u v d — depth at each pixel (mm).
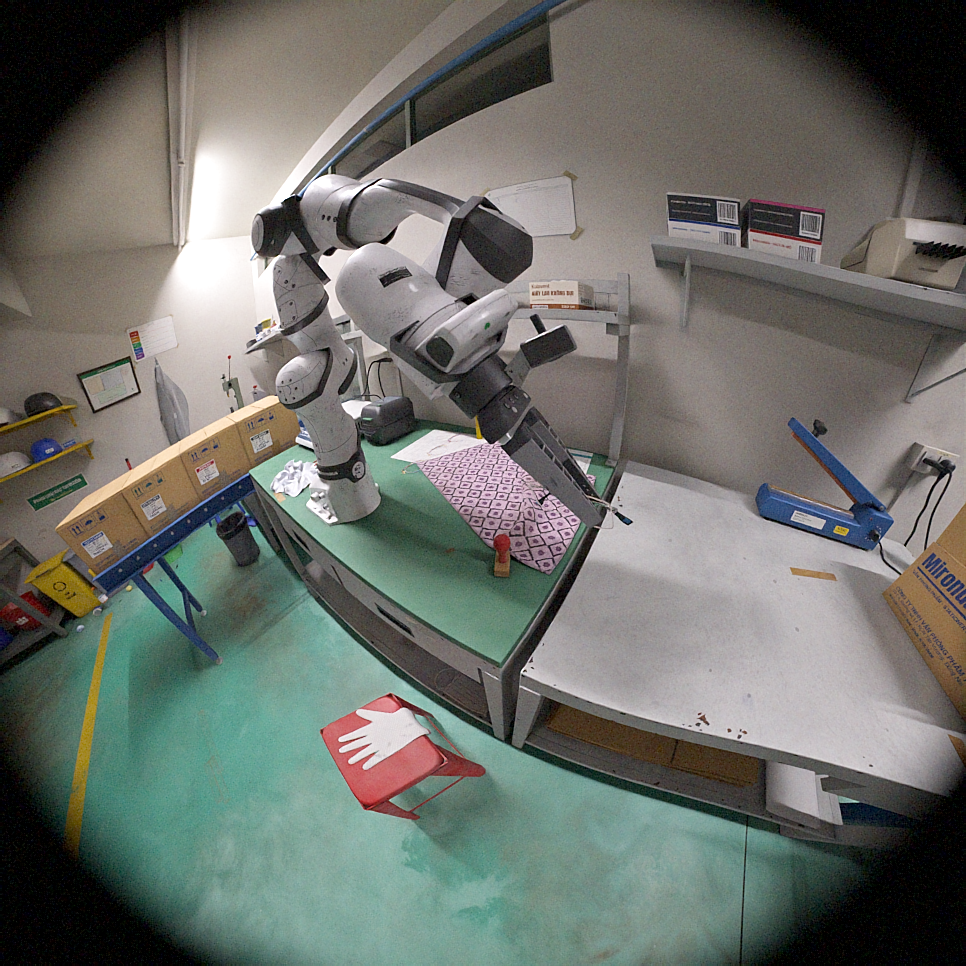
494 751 715
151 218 625
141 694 542
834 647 204
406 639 962
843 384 339
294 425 1170
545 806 510
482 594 464
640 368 712
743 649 281
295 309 416
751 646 279
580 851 357
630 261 568
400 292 209
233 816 327
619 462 882
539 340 216
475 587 478
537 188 560
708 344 561
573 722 607
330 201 237
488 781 610
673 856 277
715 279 460
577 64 251
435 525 627
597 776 577
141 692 550
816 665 199
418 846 392
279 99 391
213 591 1253
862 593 249
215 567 1440
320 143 724
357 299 214
